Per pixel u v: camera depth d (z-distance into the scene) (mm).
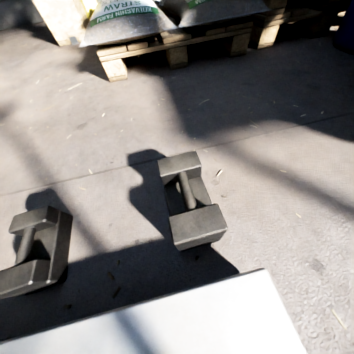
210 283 231
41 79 956
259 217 347
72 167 494
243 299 215
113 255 331
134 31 681
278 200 366
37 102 781
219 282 229
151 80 799
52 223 323
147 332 205
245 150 465
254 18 860
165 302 221
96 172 471
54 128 632
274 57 815
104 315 220
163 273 303
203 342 195
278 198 369
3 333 274
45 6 1168
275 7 758
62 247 327
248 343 191
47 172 492
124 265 318
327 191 367
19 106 775
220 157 459
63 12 1212
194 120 573
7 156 557
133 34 688
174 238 241
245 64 800
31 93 851
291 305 259
